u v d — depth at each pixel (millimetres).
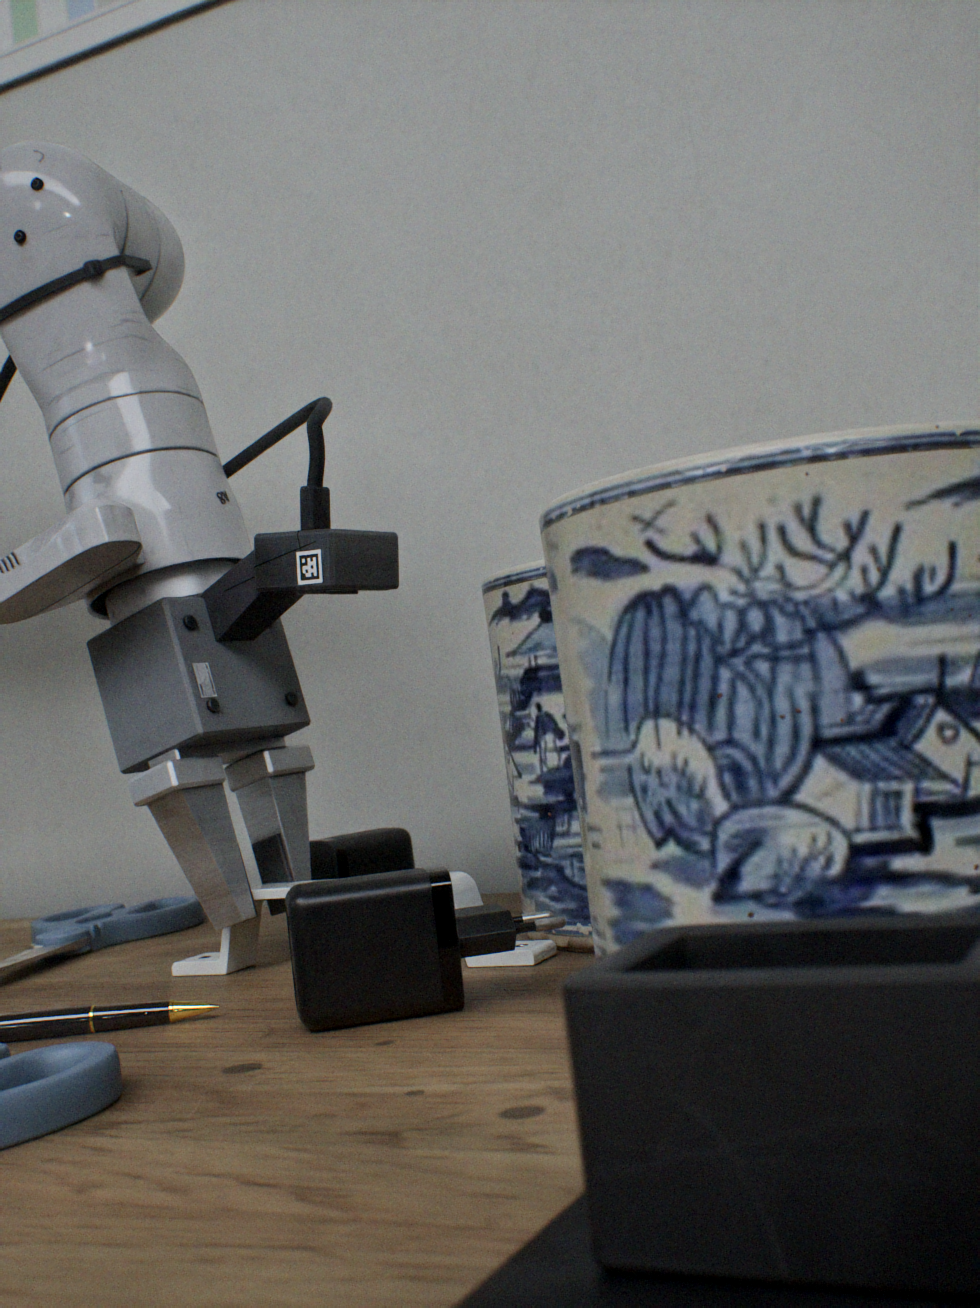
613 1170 222
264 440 650
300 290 851
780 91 720
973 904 340
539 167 780
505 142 789
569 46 772
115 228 621
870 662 342
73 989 604
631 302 757
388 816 825
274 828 611
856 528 343
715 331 736
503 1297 220
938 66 685
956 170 682
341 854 668
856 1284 205
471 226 799
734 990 213
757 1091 211
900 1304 201
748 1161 212
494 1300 219
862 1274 204
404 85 818
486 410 796
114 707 599
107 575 583
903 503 343
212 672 586
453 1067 389
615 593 373
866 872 340
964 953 241
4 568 573
